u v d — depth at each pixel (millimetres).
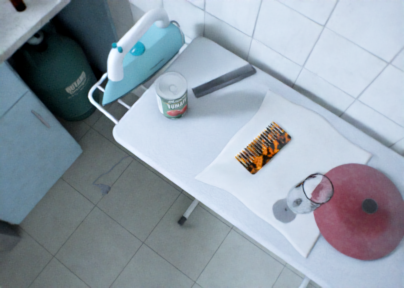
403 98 716
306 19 712
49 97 1475
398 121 781
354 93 800
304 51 793
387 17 592
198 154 794
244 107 841
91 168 1688
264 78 873
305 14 703
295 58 832
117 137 809
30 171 1343
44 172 1439
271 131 813
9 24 924
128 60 819
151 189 1655
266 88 862
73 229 1577
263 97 852
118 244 1557
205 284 1501
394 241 713
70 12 1422
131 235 1573
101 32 1391
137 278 1505
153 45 837
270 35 821
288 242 725
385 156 800
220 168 782
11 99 1031
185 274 1515
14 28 919
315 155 798
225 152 796
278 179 775
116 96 846
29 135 1209
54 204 1618
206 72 876
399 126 792
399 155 804
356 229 709
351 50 703
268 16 774
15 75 992
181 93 731
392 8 572
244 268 1528
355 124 890
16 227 1574
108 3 1195
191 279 1508
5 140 1113
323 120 831
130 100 1830
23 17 934
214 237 1577
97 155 1713
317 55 777
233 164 786
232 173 778
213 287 1497
